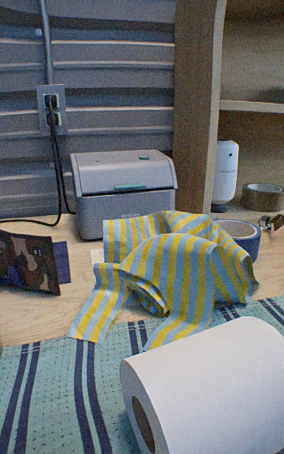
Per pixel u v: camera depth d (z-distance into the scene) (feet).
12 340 0.993
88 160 1.764
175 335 0.945
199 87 1.681
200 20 1.534
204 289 1.013
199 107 1.720
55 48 1.878
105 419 0.707
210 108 1.588
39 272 1.218
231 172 1.922
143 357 0.581
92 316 1.073
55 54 1.895
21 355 0.917
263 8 1.839
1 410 0.726
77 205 1.694
